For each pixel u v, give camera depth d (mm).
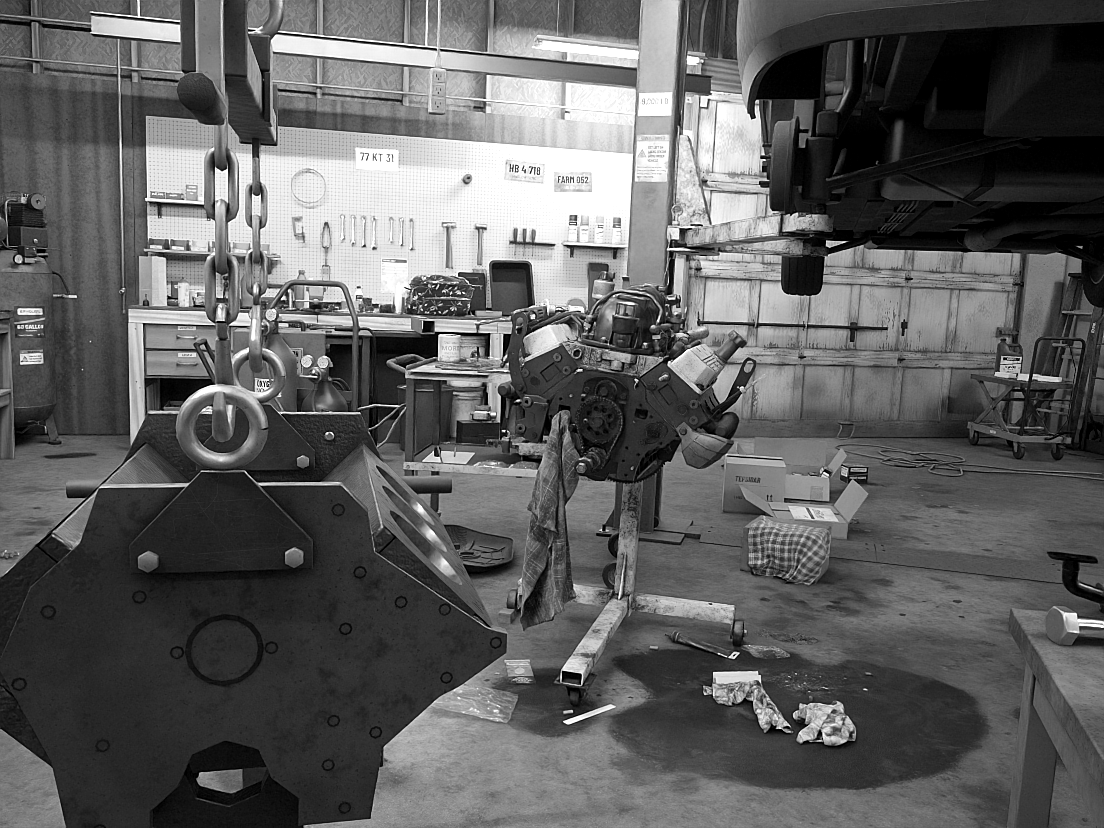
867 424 7994
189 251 6311
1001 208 4424
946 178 2653
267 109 847
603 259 7243
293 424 1123
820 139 2447
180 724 746
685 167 4296
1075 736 860
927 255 7915
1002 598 3757
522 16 6981
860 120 2904
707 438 2567
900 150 2674
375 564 766
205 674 745
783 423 7800
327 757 779
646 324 2669
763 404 7746
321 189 6671
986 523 5038
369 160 6720
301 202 6651
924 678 2924
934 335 8042
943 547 4505
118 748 737
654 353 2667
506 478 5689
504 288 7028
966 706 2733
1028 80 1639
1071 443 7815
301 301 6029
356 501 754
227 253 700
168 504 720
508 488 5411
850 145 3165
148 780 746
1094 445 7621
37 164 6241
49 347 5999
